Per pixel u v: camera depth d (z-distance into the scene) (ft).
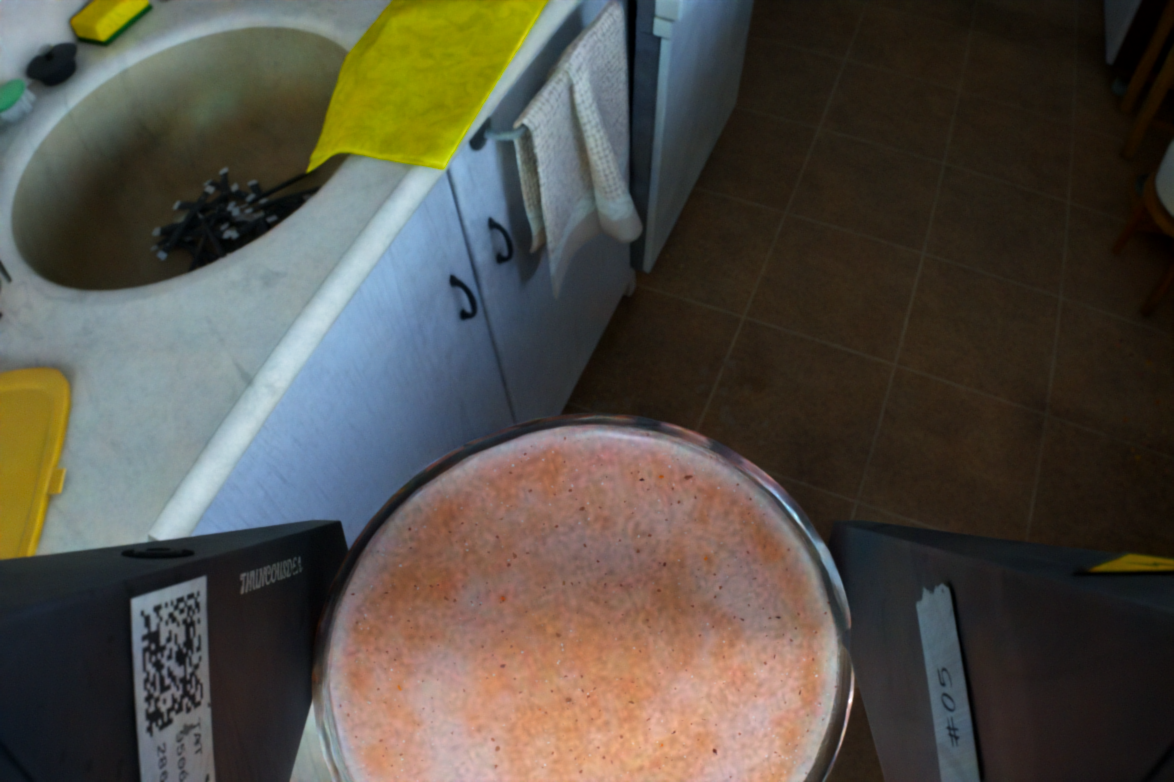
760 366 5.503
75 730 0.192
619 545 0.410
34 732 0.174
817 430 5.216
